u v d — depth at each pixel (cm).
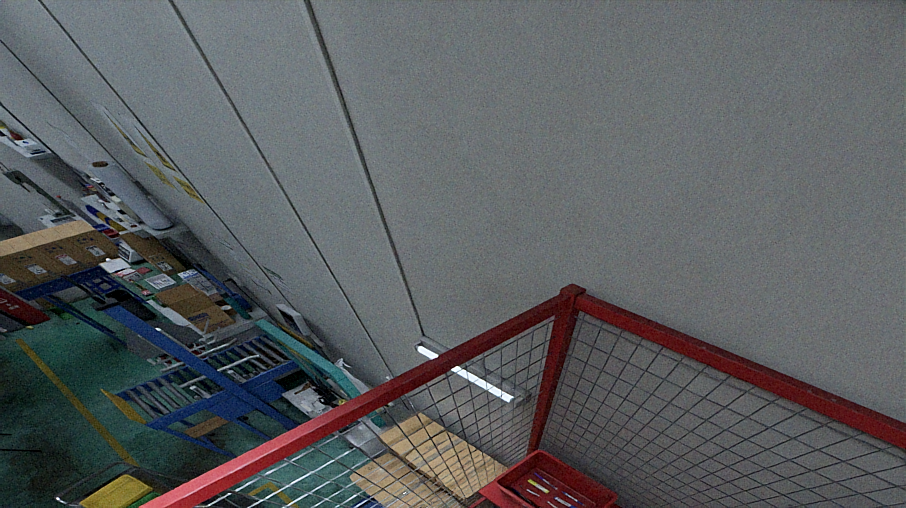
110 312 143.0
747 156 30.9
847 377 41.1
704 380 54.7
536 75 35.5
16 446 267.0
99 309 139.6
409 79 44.0
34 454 263.2
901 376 37.6
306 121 61.8
